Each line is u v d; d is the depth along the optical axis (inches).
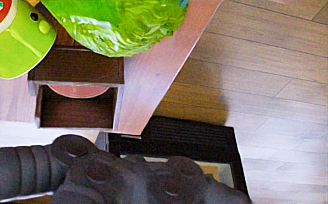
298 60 71.43
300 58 70.98
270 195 134.30
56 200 4.11
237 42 65.78
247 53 68.47
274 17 61.52
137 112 26.94
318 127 94.55
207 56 68.22
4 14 15.22
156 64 22.70
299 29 64.38
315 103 84.88
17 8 15.69
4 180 4.25
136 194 4.73
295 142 100.52
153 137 78.43
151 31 13.82
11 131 83.81
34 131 84.64
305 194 136.64
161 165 5.25
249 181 121.26
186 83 74.48
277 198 137.70
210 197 5.20
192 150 79.79
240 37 64.79
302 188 131.04
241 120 88.40
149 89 24.75
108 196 4.42
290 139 98.79
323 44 68.18
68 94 23.64
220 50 67.16
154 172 5.03
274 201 140.28
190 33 20.75
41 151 4.64
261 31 64.00
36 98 22.41
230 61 69.96
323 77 76.74
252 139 96.95
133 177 4.82
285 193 133.88
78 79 19.48
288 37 65.83
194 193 4.99
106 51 14.54
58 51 20.27
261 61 70.73
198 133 83.31
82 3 12.43
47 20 17.32
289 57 70.45
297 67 73.22
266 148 102.07
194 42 21.37
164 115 83.68
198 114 84.55
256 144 99.54
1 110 25.31
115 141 74.36
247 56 69.17
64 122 23.11
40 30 16.45
